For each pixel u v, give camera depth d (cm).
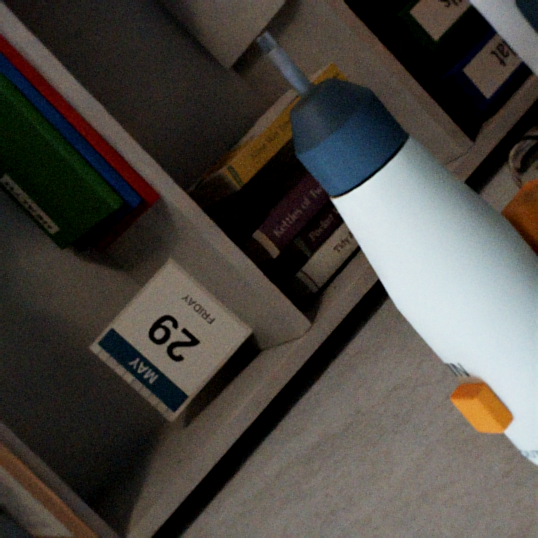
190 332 136.6
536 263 42.1
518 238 42.1
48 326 146.3
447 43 171.3
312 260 139.2
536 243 43.9
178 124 156.8
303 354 127.8
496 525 71.8
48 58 124.0
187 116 157.4
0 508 139.8
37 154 129.2
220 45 154.8
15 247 146.5
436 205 40.6
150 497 123.5
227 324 136.8
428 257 40.7
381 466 94.2
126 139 125.5
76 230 138.1
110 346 136.2
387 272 41.7
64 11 153.9
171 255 136.8
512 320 41.2
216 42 155.0
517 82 150.9
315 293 138.7
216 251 127.6
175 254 135.8
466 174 138.8
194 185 147.1
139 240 140.0
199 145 157.3
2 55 123.6
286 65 40.7
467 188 41.9
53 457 143.8
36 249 147.4
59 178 129.9
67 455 144.4
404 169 40.5
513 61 146.4
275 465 116.1
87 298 148.6
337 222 142.2
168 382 136.0
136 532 118.3
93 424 146.2
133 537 118.1
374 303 137.1
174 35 158.7
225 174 136.8
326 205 142.0
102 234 138.3
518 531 69.1
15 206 147.3
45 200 137.6
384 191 40.4
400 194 40.4
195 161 156.7
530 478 73.3
